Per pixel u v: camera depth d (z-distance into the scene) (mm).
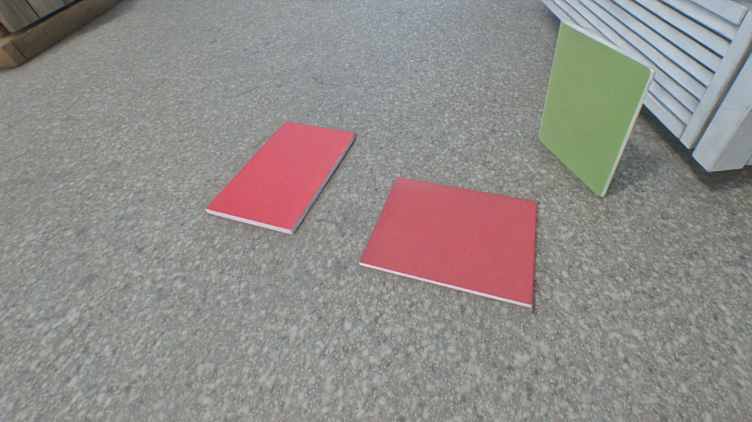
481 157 583
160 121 717
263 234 493
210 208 521
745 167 533
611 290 406
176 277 451
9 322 419
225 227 506
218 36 1027
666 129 608
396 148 612
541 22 968
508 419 323
